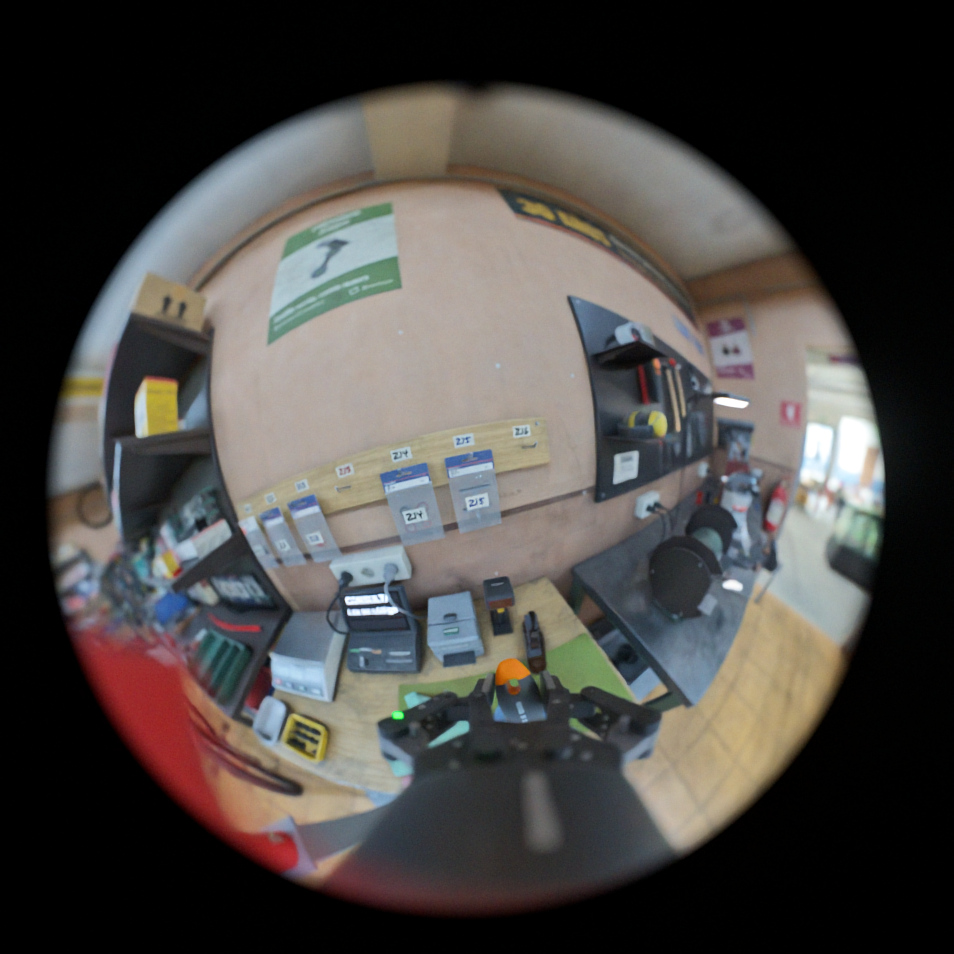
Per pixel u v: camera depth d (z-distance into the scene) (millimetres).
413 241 184
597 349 363
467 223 162
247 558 388
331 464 361
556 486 500
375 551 461
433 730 51
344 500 393
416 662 352
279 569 432
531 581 597
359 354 308
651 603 334
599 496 522
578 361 387
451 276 262
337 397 332
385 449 376
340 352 294
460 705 71
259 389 258
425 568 513
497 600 356
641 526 669
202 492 214
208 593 319
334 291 213
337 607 517
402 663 347
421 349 332
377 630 419
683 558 217
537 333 350
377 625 420
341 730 155
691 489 749
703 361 427
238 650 193
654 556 321
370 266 203
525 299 308
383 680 319
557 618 432
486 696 76
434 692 291
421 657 392
